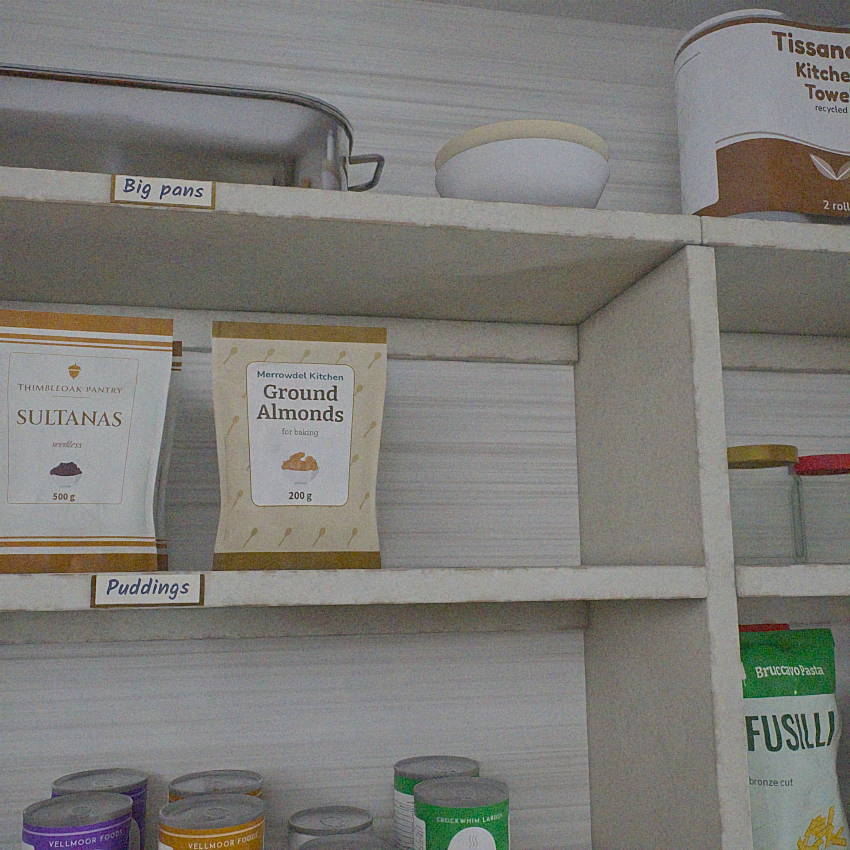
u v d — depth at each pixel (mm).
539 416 945
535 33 1017
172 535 854
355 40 972
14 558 601
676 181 1022
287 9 962
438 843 655
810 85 807
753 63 799
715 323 704
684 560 702
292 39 958
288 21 960
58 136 685
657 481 752
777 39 805
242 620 835
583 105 1014
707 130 811
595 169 761
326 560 652
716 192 798
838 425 1013
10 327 641
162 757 822
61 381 636
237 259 735
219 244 700
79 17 916
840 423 1014
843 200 795
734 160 791
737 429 988
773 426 997
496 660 895
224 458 662
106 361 652
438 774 737
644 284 786
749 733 764
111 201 621
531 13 1019
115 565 621
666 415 738
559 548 926
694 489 689
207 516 863
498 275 783
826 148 800
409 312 895
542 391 950
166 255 724
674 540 720
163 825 621
